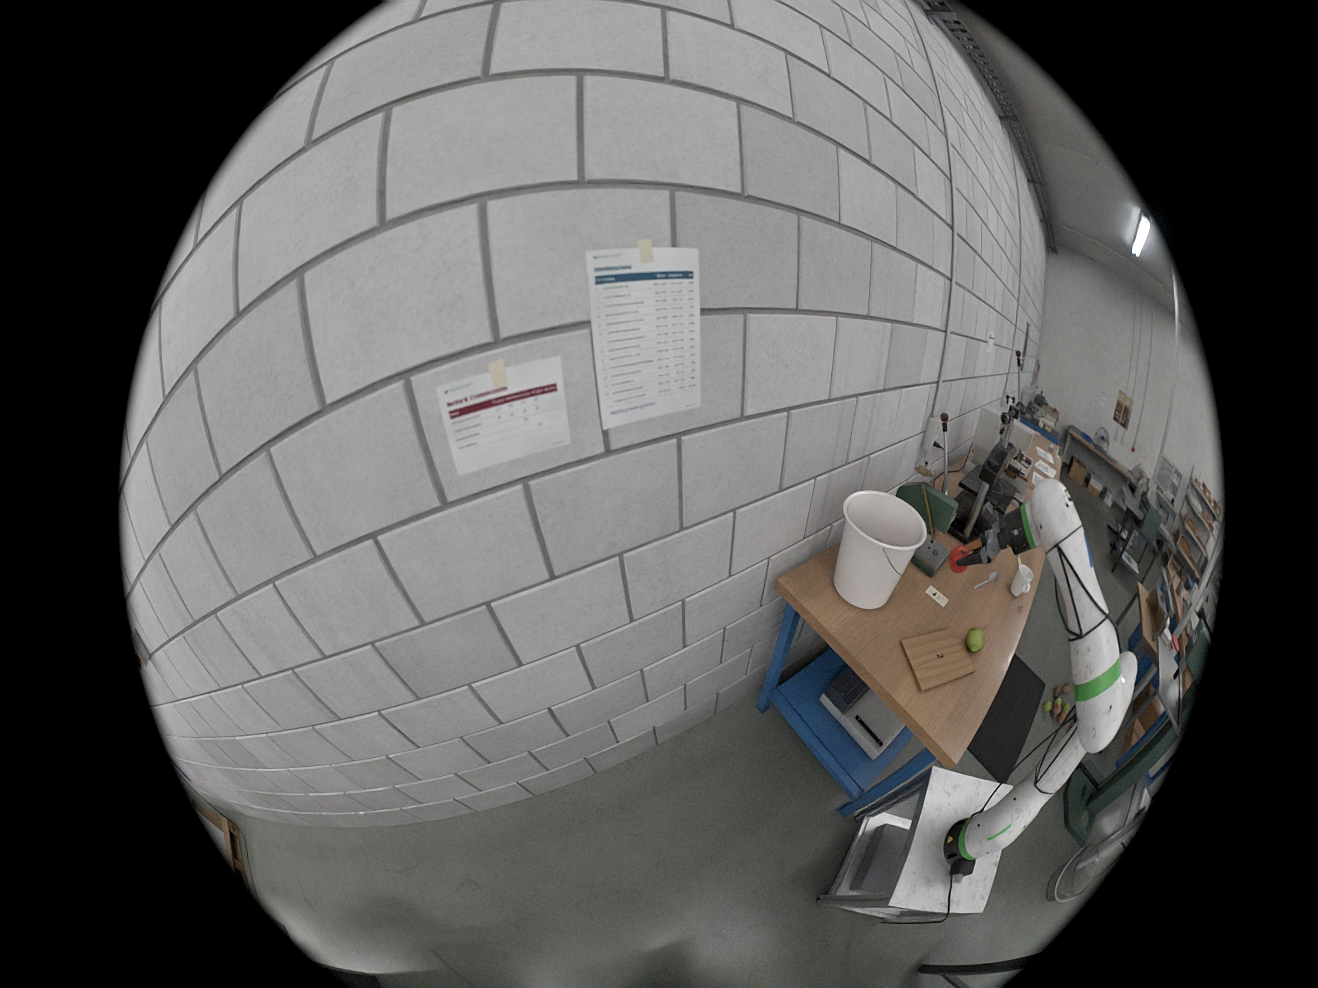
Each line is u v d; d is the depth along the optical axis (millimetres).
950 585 991
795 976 459
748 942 647
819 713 1301
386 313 343
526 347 486
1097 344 2149
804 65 341
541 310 469
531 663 809
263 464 289
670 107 357
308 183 136
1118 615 1149
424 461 479
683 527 843
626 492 709
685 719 1405
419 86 150
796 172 512
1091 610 256
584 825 1106
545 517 643
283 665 406
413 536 517
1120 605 1206
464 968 368
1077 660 263
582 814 1147
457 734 791
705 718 1513
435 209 308
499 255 394
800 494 1011
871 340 863
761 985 453
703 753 1390
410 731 696
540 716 922
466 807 1018
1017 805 319
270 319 210
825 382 845
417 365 409
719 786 1255
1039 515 397
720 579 1006
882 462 1211
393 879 622
